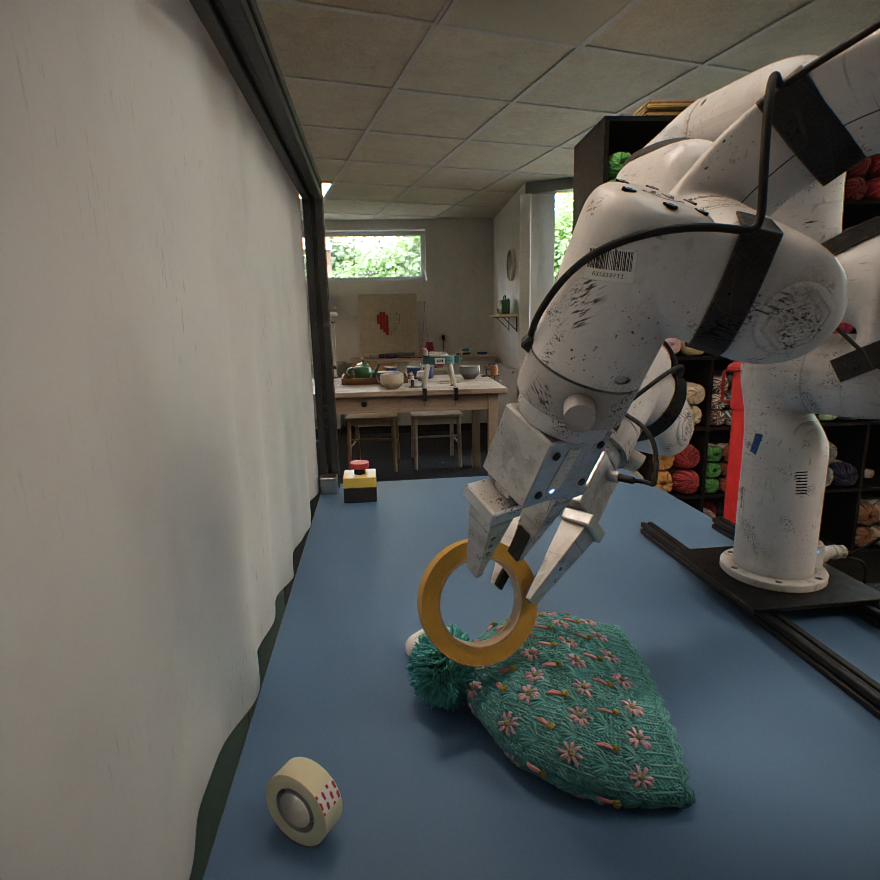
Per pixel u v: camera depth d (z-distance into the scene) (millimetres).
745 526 732
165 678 354
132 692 303
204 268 472
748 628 668
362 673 598
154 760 329
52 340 247
